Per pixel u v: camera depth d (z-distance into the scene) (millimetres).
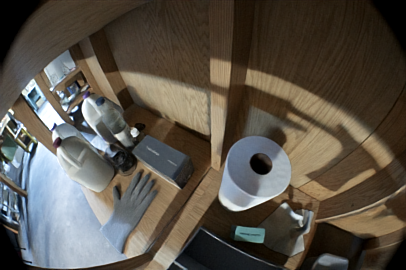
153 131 622
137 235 351
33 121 227
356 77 103
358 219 260
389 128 78
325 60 131
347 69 109
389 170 89
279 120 288
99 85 1105
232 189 210
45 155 787
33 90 1435
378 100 84
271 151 217
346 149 198
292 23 122
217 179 474
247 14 129
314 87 179
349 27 56
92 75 998
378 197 102
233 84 215
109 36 378
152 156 411
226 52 158
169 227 390
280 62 191
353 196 207
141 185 447
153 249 339
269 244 322
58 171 684
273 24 143
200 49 264
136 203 412
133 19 260
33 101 1568
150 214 400
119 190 448
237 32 137
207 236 356
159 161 400
